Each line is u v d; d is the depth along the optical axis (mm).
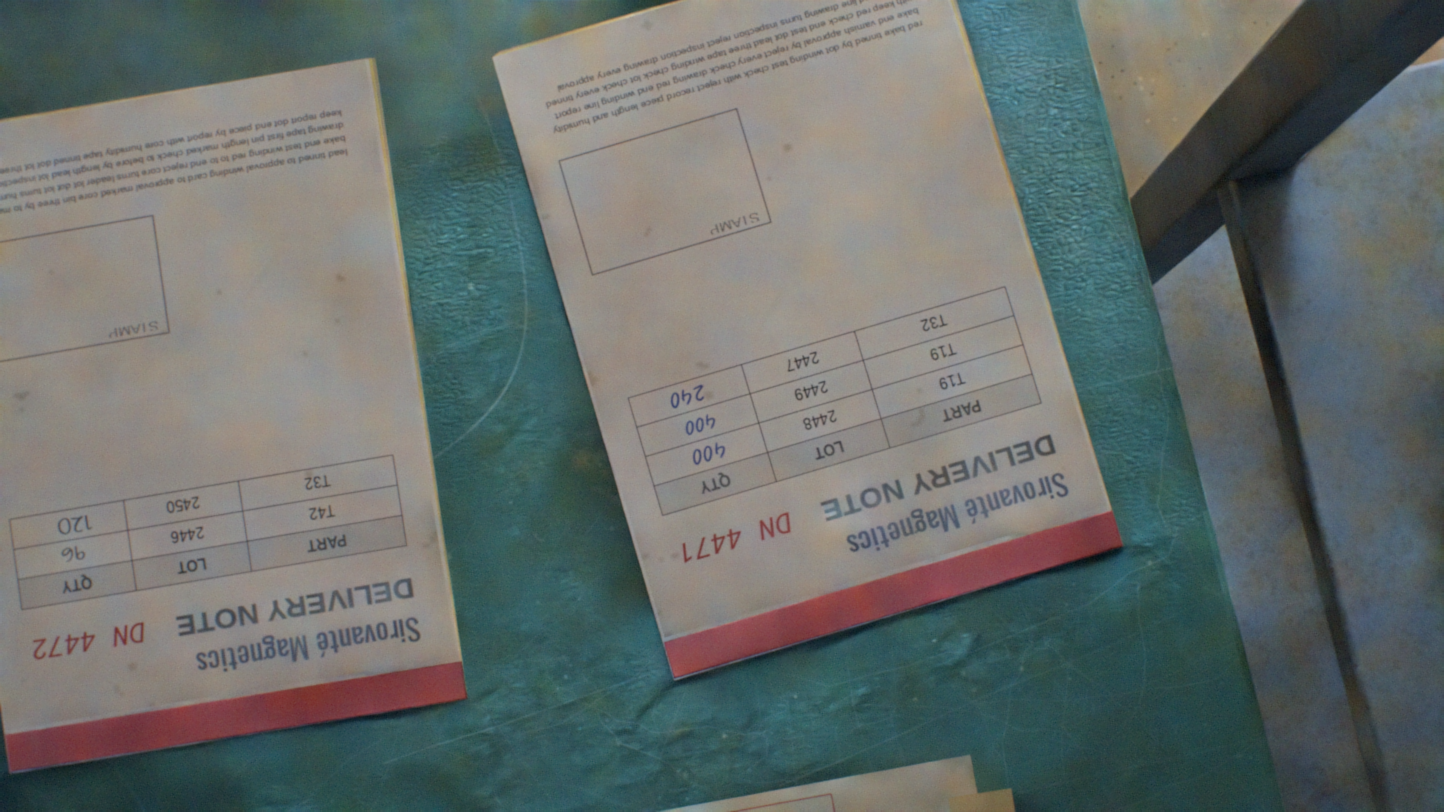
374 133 661
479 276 658
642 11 664
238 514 650
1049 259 656
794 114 659
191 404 653
